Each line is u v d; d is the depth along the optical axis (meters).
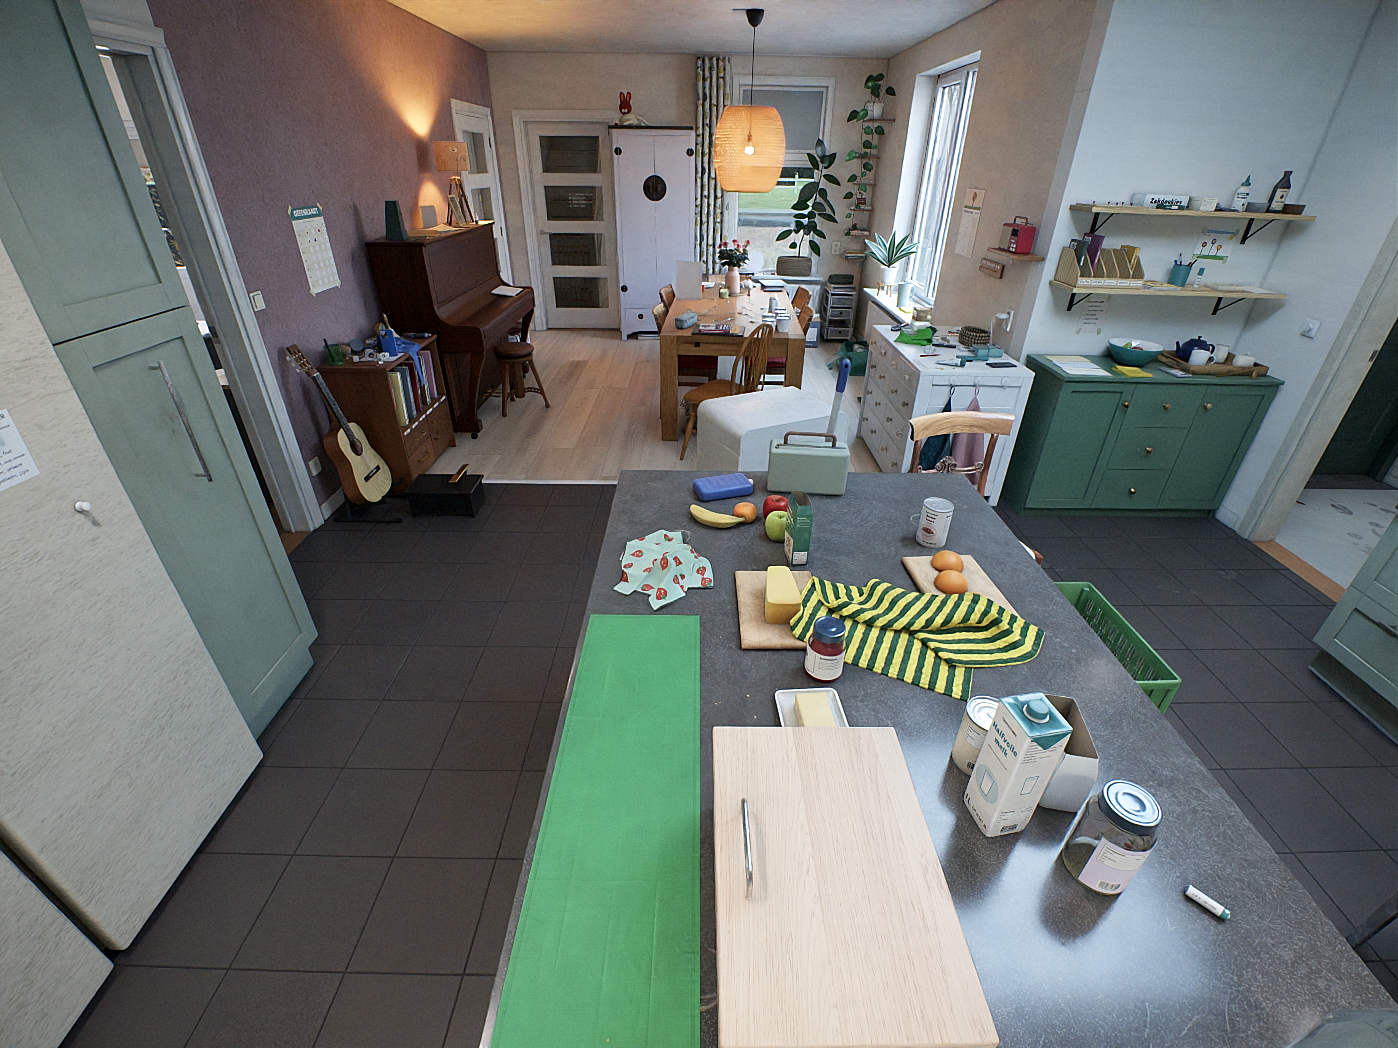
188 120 2.395
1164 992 0.719
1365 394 3.815
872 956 0.602
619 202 6.127
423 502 3.381
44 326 1.324
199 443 1.779
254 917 1.604
